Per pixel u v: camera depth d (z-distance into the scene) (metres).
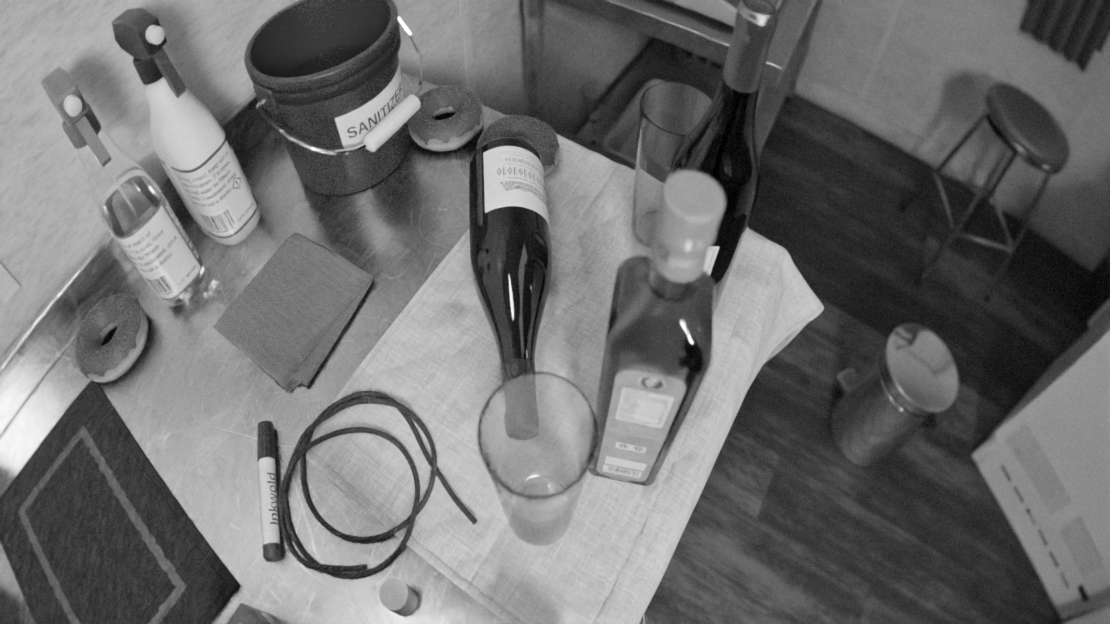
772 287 0.598
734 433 1.469
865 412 1.284
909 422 1.175
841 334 1.618
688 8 0.943
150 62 0.462
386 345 0.568
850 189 1.939
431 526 0.476
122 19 0.425
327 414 0.523
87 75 0.488
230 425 0.524
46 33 0.421
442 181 0.687
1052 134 1.228
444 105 0.729
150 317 0.593
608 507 0.482
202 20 0.593
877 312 1.657
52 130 0.474
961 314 1.648
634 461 0.445
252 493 0.489
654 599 1.260
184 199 0.597
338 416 0.529
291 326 0.574
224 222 0.606
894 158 2.039
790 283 0.622
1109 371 0.888
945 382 1.146
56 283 0.547
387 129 0.615
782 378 1.548
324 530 0.473
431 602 0.443
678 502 0.481
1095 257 1.702
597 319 0.581
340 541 0.469
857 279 1.725
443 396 0.539
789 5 0.987
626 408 0.377
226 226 0.611
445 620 0.436
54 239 0.525
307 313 0.582
